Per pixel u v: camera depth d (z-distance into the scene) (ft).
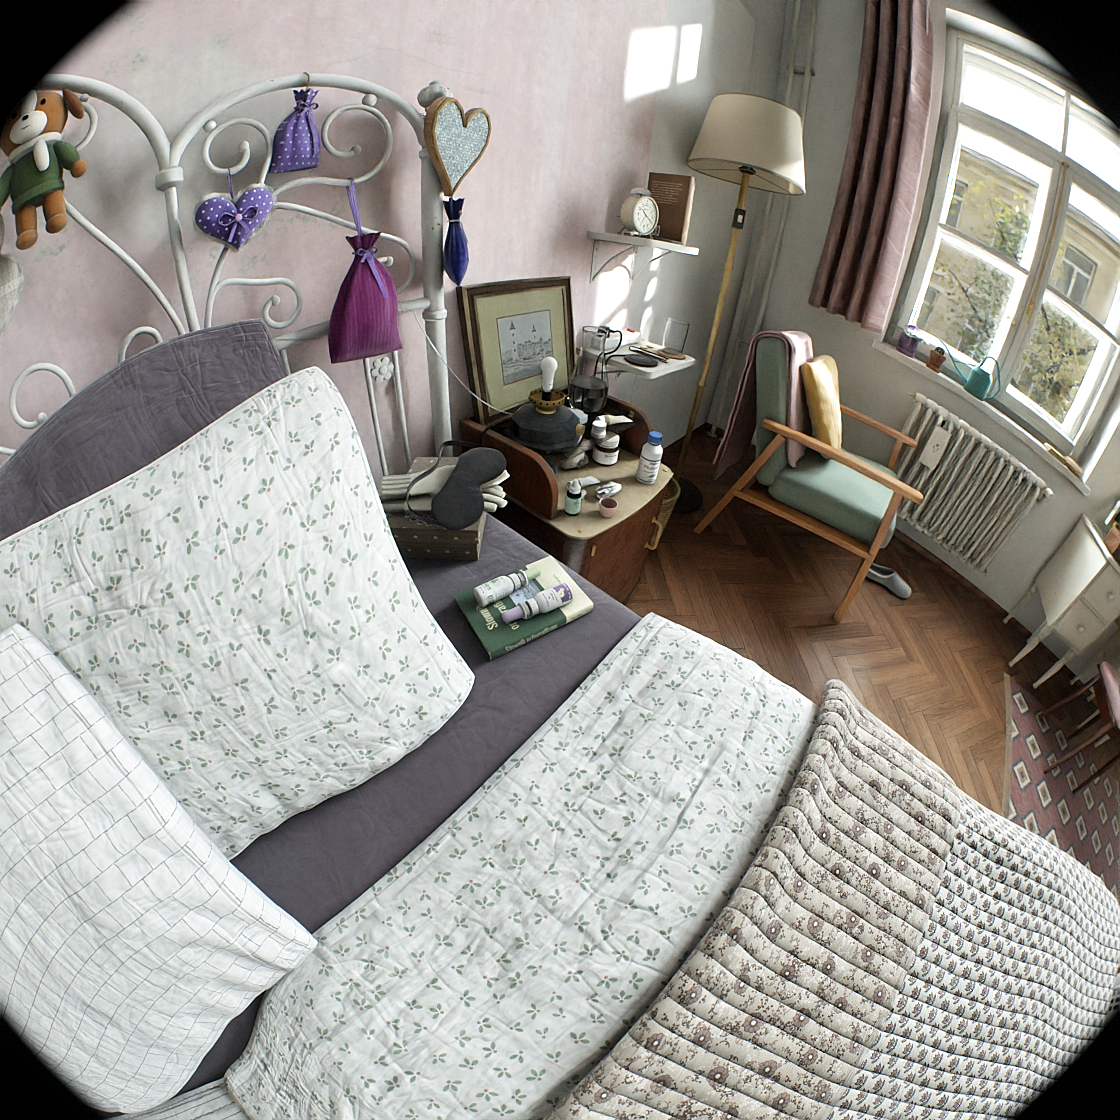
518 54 1.252
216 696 0.948
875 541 3.512
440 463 2.548
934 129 1.760
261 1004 0.659
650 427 3.291
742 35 1.777
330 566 1.225
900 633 4.204
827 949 0.858
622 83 1.800
